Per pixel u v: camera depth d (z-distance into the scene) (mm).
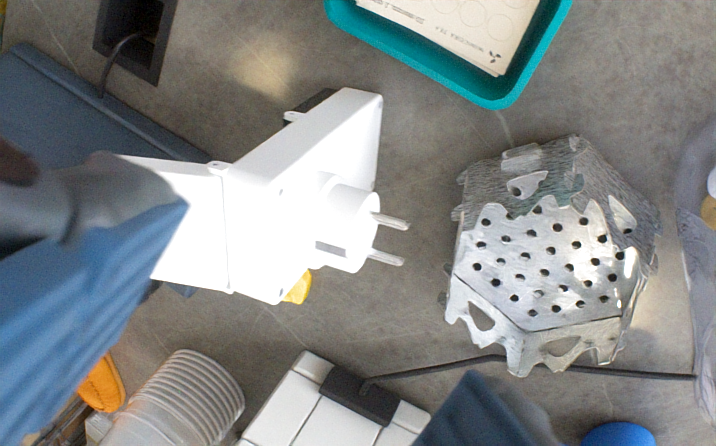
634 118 258
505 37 256
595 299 297
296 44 318
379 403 398
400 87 306
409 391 418
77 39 388
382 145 328
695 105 238
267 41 325
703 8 212
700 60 226
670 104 245
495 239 307
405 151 323
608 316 298
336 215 228
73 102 370
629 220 267
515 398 64
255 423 364
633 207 258
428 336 383
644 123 257
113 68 386
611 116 263
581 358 340
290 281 251
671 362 311
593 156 267
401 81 304
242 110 356
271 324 444
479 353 372
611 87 256
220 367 502
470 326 295
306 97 333
